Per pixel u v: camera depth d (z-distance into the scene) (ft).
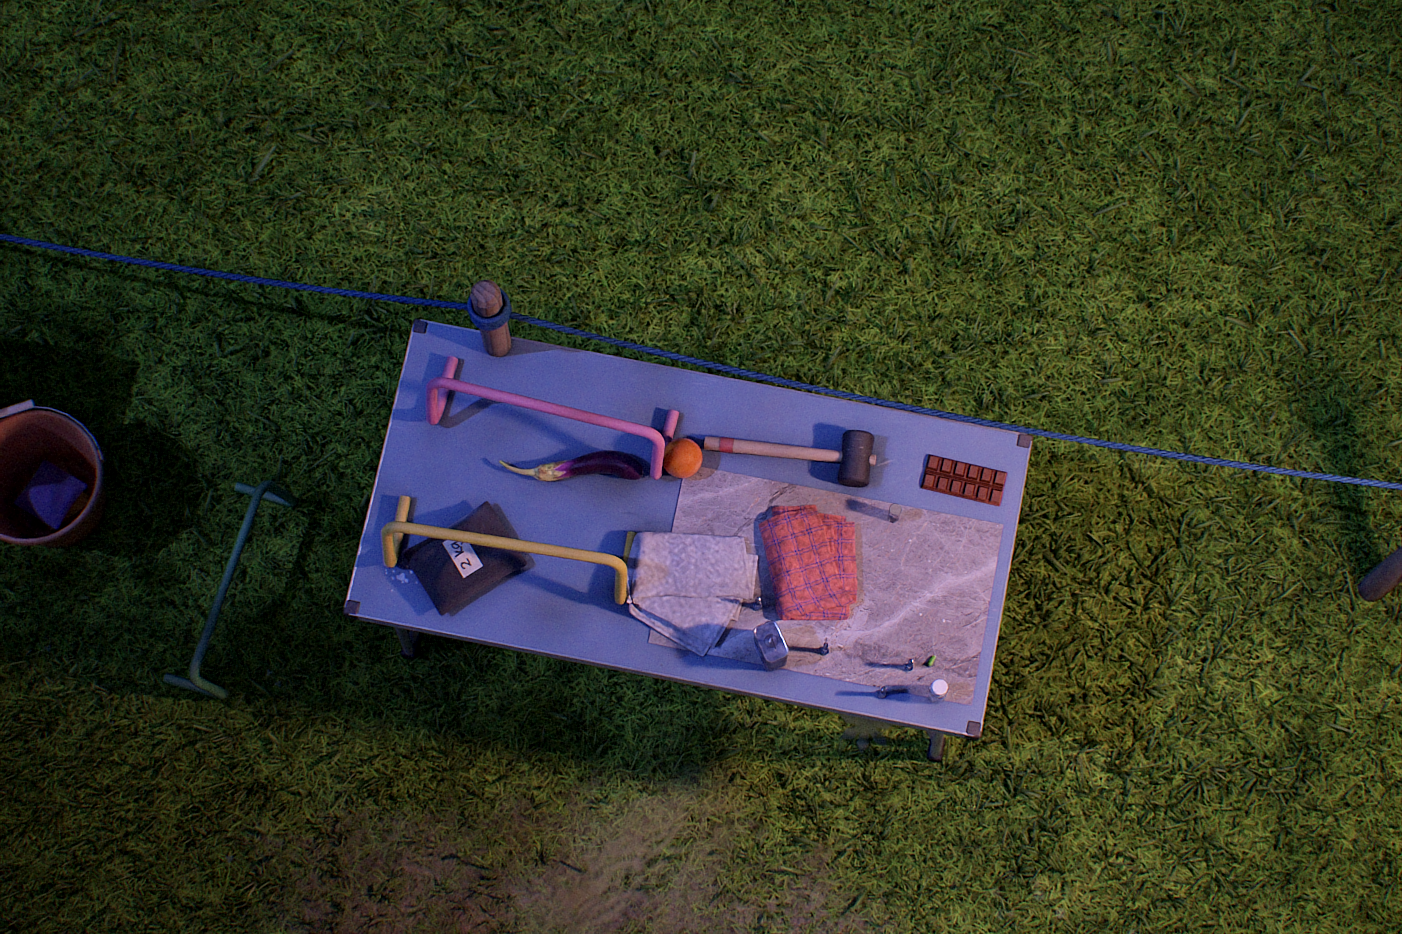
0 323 18.231
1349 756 17.439
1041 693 17.550
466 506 15.799
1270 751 17.448
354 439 18.012
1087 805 17.352
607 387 15.997
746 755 17.438
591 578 15.683
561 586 15.670
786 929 17.137
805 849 17.274
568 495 15.818
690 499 15.805
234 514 17.871
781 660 15.306
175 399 18.086
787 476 15.850
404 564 15.705
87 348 18.183
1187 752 17.446
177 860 17.252
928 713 15.469
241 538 17.253
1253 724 17.496
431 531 15.181
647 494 15.820
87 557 17.791
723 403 15.971
